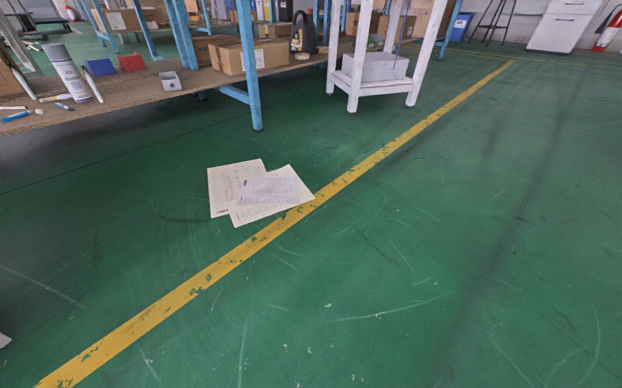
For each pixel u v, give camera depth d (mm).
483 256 601
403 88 1289
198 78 1241
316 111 1353
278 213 718
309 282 546
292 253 607
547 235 655
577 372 416
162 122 1230
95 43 3235
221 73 1322
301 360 429
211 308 500
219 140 1079
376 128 1181
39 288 533
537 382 405
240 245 625
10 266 576
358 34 1075
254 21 3944
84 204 747
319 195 783
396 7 1340
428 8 3343
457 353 438
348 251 612
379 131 1155
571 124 1225
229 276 557
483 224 686
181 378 408
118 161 941
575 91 1652
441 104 1446
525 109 1386
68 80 903
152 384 402
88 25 5149
